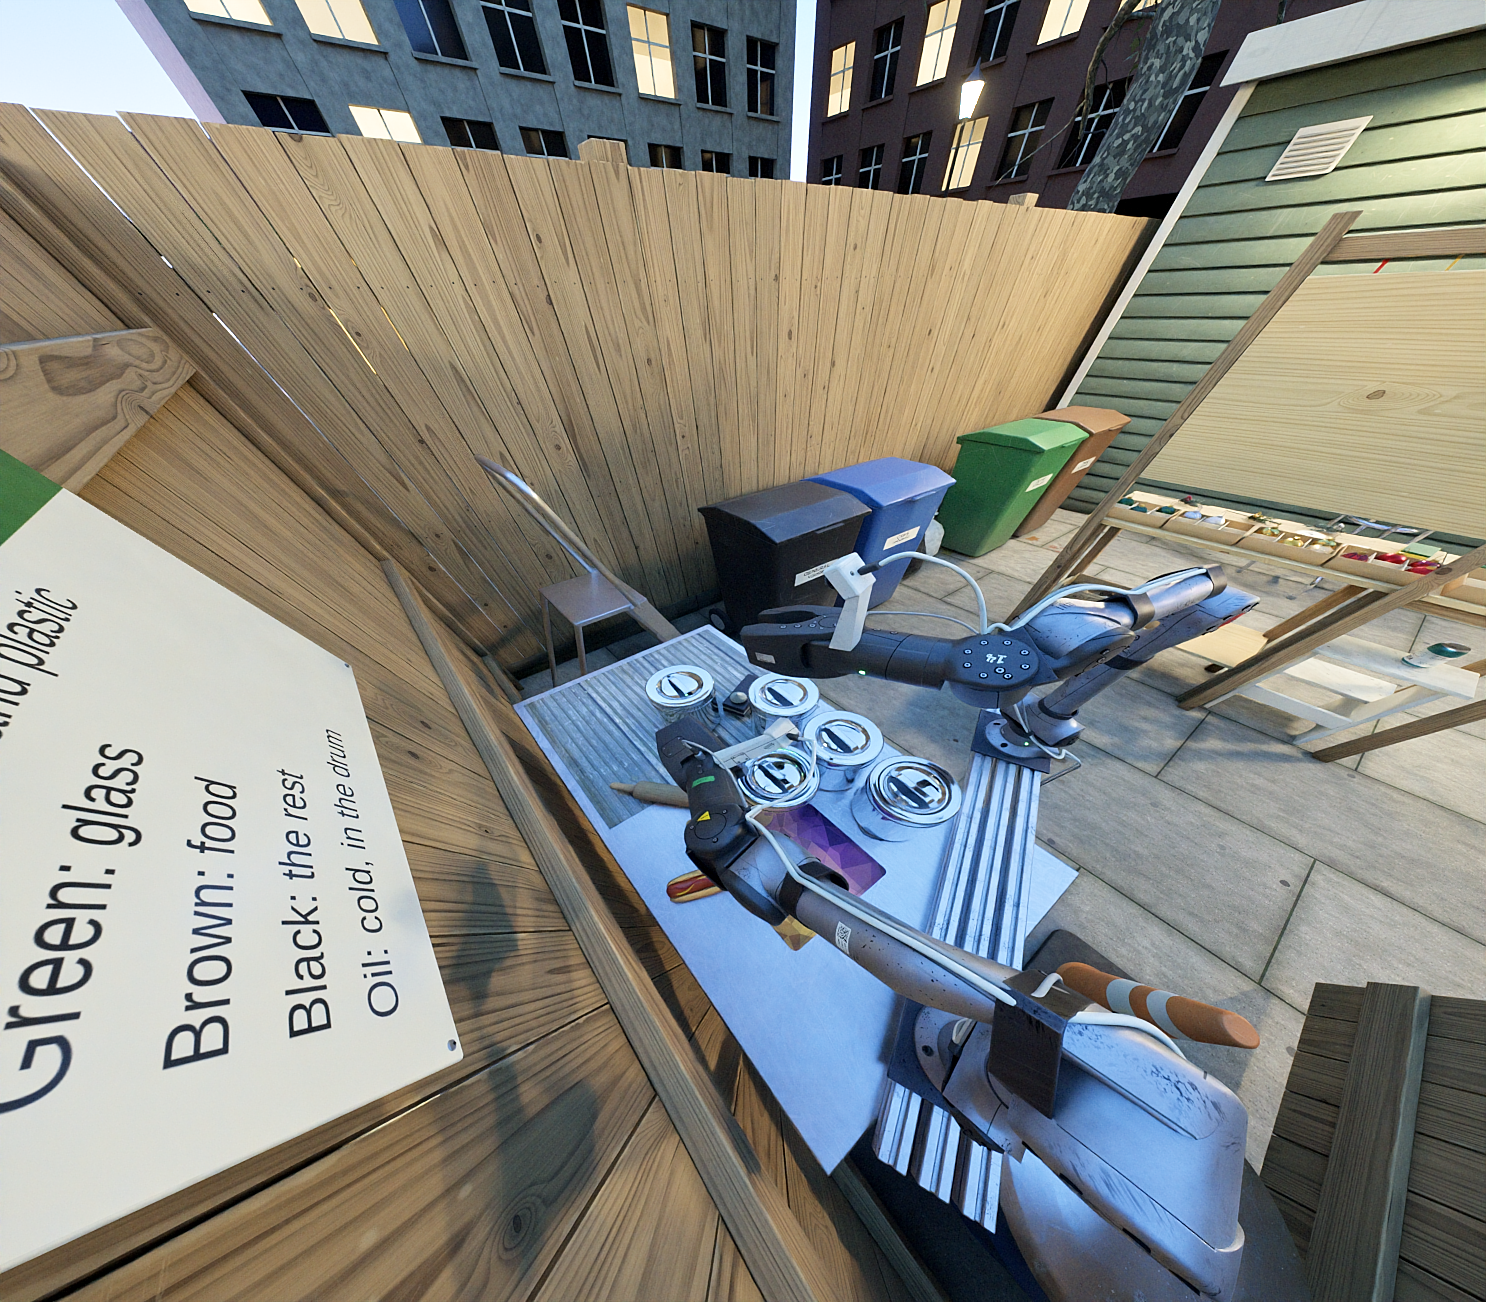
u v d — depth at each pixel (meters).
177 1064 0.114
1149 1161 0.150
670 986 0.691
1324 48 1.654
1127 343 2.593
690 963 0.566
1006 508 2.440
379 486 1.204
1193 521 1.476
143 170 0.716
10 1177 0.083
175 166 0.729
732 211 1.215
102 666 0.181
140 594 0.232
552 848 0.585
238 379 0.928
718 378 1.543
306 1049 0.142
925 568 2.753
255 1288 0.125
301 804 0.222
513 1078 0.267
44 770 0.136
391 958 0.199
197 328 0.854
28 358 0.326
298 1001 0.151
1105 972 1.099
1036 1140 0.166
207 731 0.203
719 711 0.865
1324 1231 0.693
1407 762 1.563
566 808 1.005
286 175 0.792
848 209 1.388
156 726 0.182
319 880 0.196
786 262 1.395
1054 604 0.338
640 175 1.058
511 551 1.564
